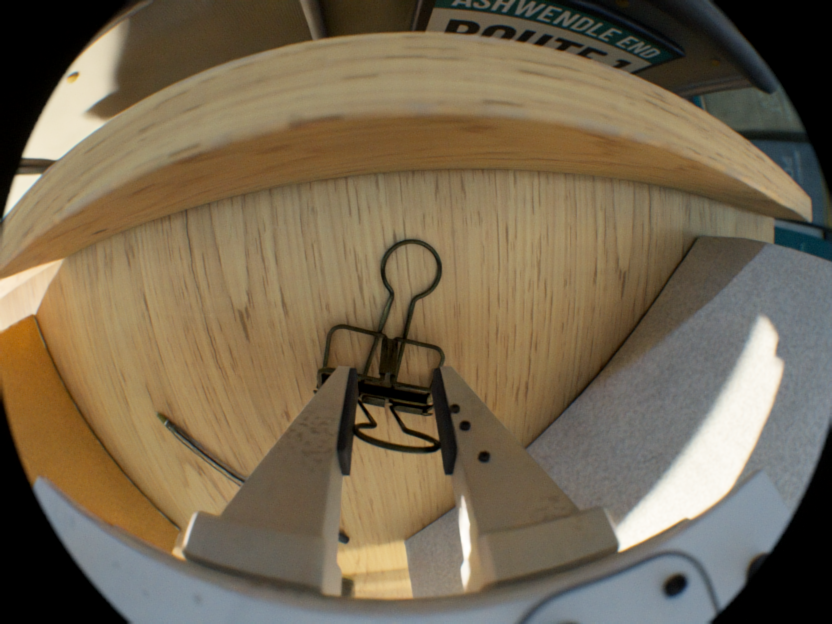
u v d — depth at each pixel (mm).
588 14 88
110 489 107
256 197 106
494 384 141
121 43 56
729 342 87
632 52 112
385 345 118
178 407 124
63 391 102
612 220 127
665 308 131
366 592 189
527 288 131
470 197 117
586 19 93
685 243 137
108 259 99
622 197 125
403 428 88
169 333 114
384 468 147
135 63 81
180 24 73
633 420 111
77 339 104
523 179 118
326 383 85
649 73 153
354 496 151
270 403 130
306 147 57
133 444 126
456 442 69
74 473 82
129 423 122
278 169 73
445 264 123
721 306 99
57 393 96
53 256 68
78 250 89
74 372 107
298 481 54
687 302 120
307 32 129
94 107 91
